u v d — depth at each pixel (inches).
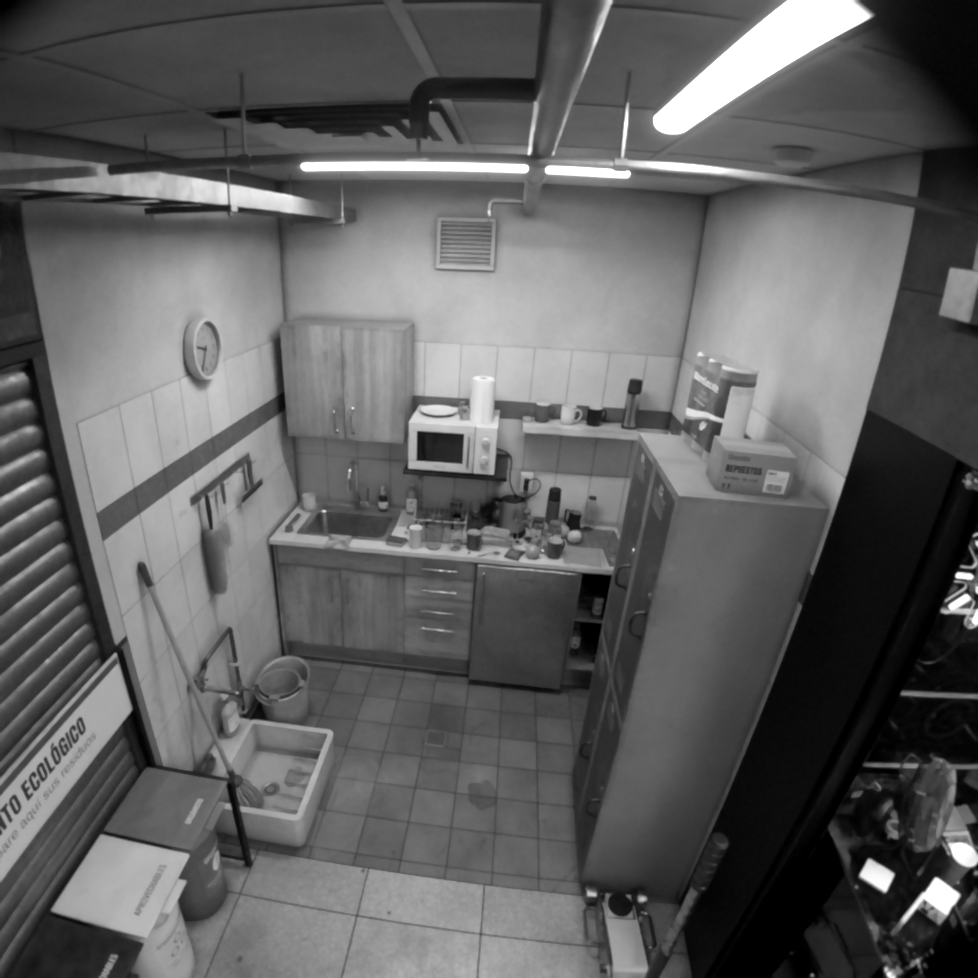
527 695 136.51
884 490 50.90
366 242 119.31
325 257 121.66
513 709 132.25
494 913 90.04
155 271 79.26
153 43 31.55
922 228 45.06
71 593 69.68
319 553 130.29
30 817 61.44
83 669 72.63
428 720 128.58
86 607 72.69
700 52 31.01
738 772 76.30
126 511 78.53
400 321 125.50
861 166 54.81
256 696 119.93
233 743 110.46
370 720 127.96
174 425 88.60
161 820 78.12
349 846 100.35
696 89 34.60
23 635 61.90
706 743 76.56
